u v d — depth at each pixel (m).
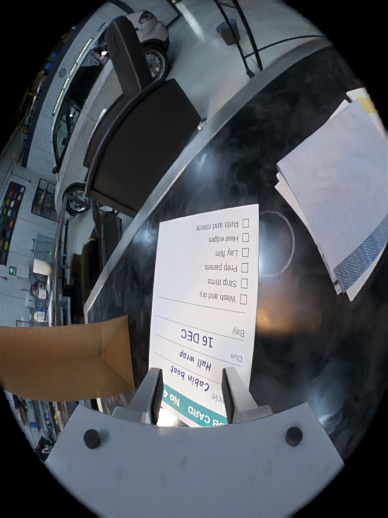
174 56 2.097
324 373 0.093
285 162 0.120
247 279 0.146
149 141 1.046
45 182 4.588
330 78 0.097
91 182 0.894
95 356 0.202
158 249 0.225
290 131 0.134
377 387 0.050
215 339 0.157
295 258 0.123
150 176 1.210
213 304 0.164
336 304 0.097
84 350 0.188
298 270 0.120
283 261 0.129
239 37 1.194
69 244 4.284
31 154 3.560
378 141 0.058
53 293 1.013
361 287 0.083
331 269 0.098
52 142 1.827
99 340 0.207
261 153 0.153
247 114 0.168
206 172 0.194
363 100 0.065
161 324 0.203
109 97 1.870
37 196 4.086
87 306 0.386
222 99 1.247
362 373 0.069
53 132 1.730
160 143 1.110
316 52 0.103
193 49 1.768
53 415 1.935
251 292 0.142
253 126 0.161
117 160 0.968
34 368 0.118
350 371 0.078
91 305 0.369
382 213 0.065
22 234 3.192
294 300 0.119
